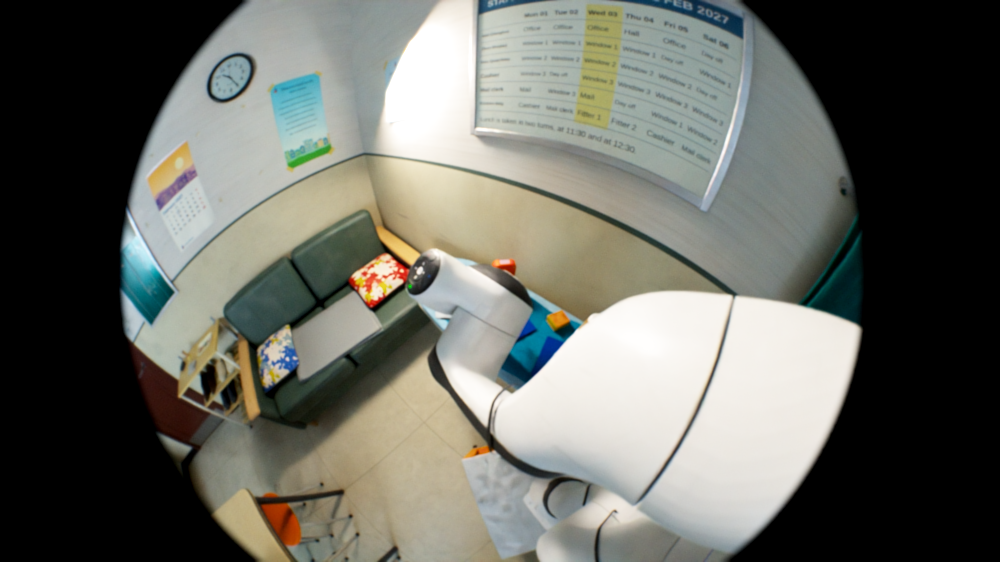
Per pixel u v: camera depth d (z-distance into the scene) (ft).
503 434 0.346
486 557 1.263
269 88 1.059
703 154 0.675
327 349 2.761
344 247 3.539
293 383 2.214
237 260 1.978
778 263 0.505
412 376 3.986
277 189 2.279
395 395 3.628
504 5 0.653
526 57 0.954
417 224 3.547
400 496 2.095
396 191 3.398
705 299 0.175
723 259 0.888
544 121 1.255
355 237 3.669
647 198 1.137
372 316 3.363
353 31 1.354
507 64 1.066
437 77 1.486
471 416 0.483
